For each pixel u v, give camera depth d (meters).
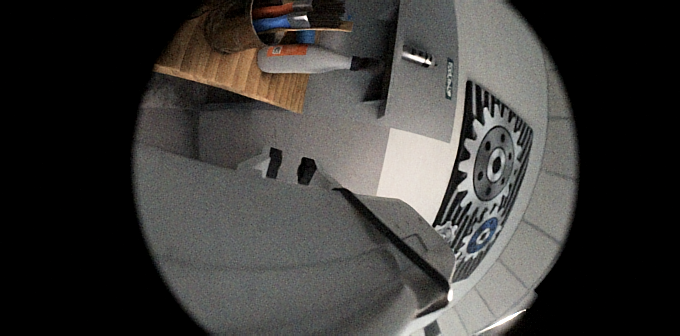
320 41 0.446
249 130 0.539
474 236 0.714
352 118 0.535
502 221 0.712
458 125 0.558
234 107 0.455
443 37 0.434
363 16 0.414
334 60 0.211
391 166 0.599
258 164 0.063
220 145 0.546
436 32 0.428
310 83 0.494
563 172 0.369
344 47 0.458
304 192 0.057
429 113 0.534
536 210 0.622
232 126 0.527
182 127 0.425
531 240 0.579
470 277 0.947
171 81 0.206
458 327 0.835
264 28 0.098
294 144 0.564
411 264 0.055
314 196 0.059
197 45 0.063
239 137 0.543
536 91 0.473
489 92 0.510
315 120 0.544
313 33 0.275
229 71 0.136
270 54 0.180
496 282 0.768
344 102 0.519
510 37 0.375
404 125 0.546
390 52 0.404
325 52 0.197
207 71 0.097
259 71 0.208
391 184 0.619
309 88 0.499
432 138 0.566
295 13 0.087
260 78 0.219
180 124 0.405
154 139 0.243
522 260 0.590
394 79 0.375
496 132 0.537
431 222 0.684
